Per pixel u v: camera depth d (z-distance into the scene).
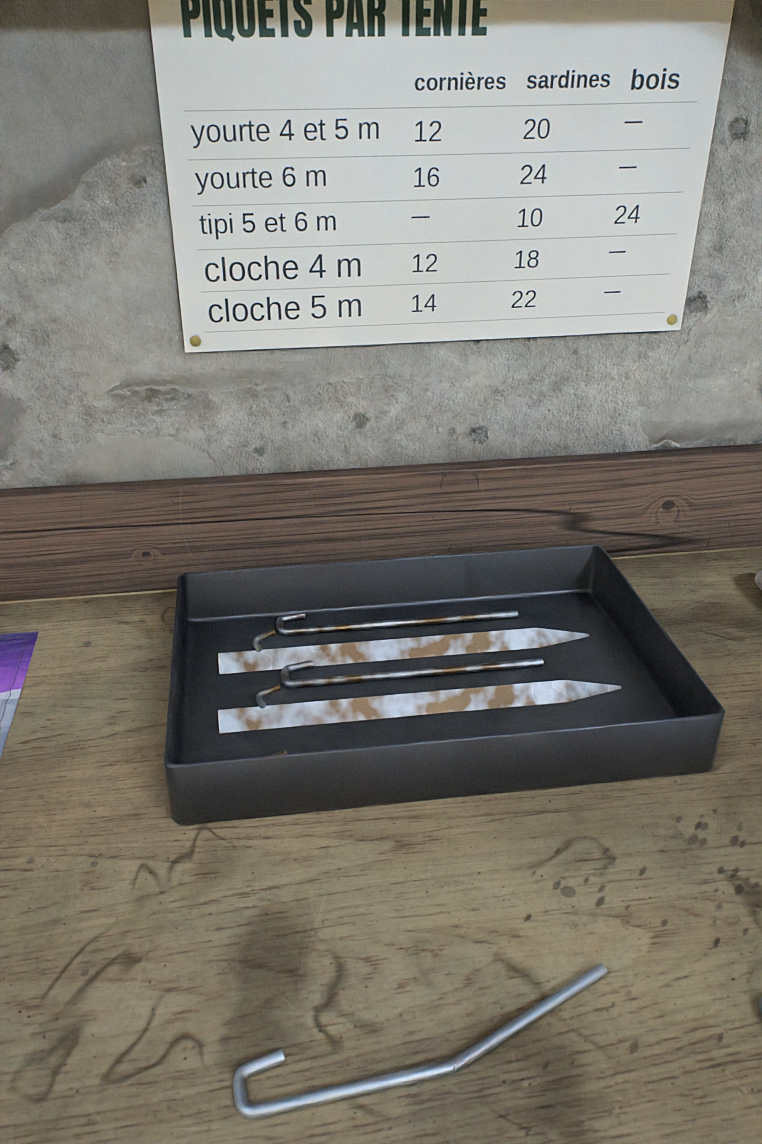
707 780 0.633
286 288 0.756
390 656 0.751
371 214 0.737
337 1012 0.485
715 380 0.851
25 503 0.795
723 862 0.571
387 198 0.733
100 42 0.662
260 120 0.695
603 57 0.706
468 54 0.693
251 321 0.765
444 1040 0.472
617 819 0.602
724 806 0.612
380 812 0.609
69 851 0.582
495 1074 0.456
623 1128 0.434
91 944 0.522
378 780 0.601
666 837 0.589
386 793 0.607
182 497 0.812
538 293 0.786
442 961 0.511
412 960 0.512
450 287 0.773
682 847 0.582
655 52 0.710
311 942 0.522
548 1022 0.480
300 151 0.709
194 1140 0.431
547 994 0.494
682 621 0.804
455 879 0.560
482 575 0.817
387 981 0.501
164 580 0.848
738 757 0.653
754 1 0.706
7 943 0.524
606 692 0.711
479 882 0.558
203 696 0.710
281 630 0.778
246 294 0.754
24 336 0.751
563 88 0.713
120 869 0.569
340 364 0.796
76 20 0.654
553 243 0.768
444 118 0.711
